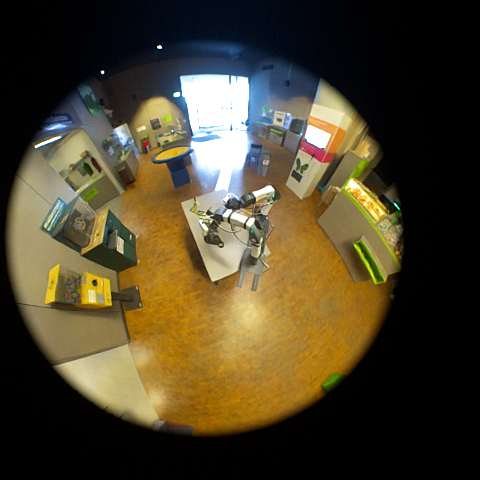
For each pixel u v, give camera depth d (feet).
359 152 2.624
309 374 2.032
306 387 1.664
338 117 1.737
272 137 13.515
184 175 8.510
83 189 7.584
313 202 7.030
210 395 2.441
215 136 16.618
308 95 4.768
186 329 4.372
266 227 3.502
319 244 5.363
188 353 3.747
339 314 3.107
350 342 2.006
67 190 3.167
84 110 3.267
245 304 4.666
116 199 10.113
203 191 8.503
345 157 3.716
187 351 3.803
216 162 10.755
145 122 12.497
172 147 7.689
